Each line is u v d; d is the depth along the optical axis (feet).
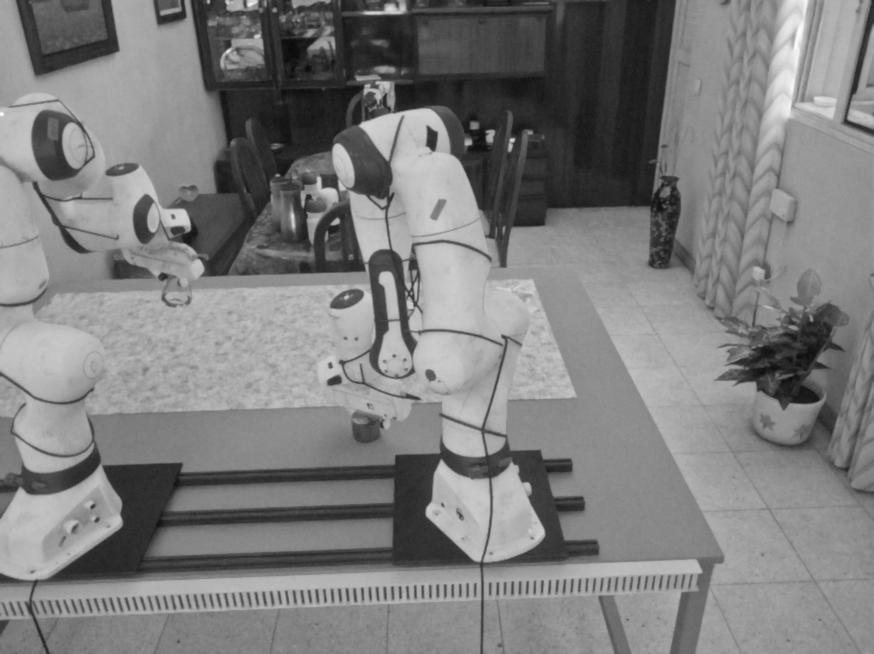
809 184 10.135
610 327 12.563
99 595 3.921
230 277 7.737
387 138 3.588
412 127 3.655
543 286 7.379
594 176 18.049
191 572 4.041
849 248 9.232
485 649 6.824
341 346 4.646
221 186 16.432
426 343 3.593
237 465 4.882
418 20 15.270
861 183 8.940
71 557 4.006
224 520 4.369
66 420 3.891
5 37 8.878
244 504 4.534
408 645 6.880
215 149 16.534
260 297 7.249
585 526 4.305
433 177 3.471
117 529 4.228
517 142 11.161
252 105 17.021
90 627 7.133
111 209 4.796
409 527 4.201
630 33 16.541
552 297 7.143
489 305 3.862
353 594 3.980
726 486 8.815
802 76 10.743
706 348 11.845
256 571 4.039
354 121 17.259
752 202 11.298
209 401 5.574
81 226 4.770
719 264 12.661
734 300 12.140
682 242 15.142
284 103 17.022
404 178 3.558
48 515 3.953
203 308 7.048
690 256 14.671
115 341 6.475
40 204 9.601
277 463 4.893
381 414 4.976
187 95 14.841
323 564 4.053
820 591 7.360
